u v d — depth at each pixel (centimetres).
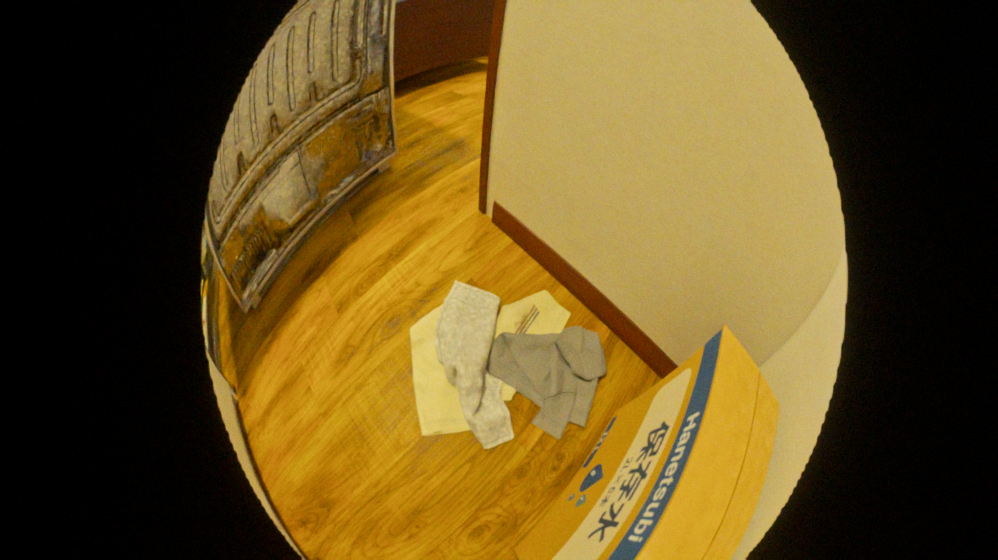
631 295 48.8
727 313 33.3
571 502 30.3
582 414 45.3
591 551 15.3
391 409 40.4
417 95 112.9
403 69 99.1
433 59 109.5
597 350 51.8
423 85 122.7
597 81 31.8
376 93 53.7
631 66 26.7
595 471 32.5
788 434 11.7
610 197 41.8
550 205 52.4
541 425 44.0
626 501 18.4
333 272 52.4
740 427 15.3
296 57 21.1
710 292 34.8
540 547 24.2
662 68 23.6
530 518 34.1
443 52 111.0
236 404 19.6
